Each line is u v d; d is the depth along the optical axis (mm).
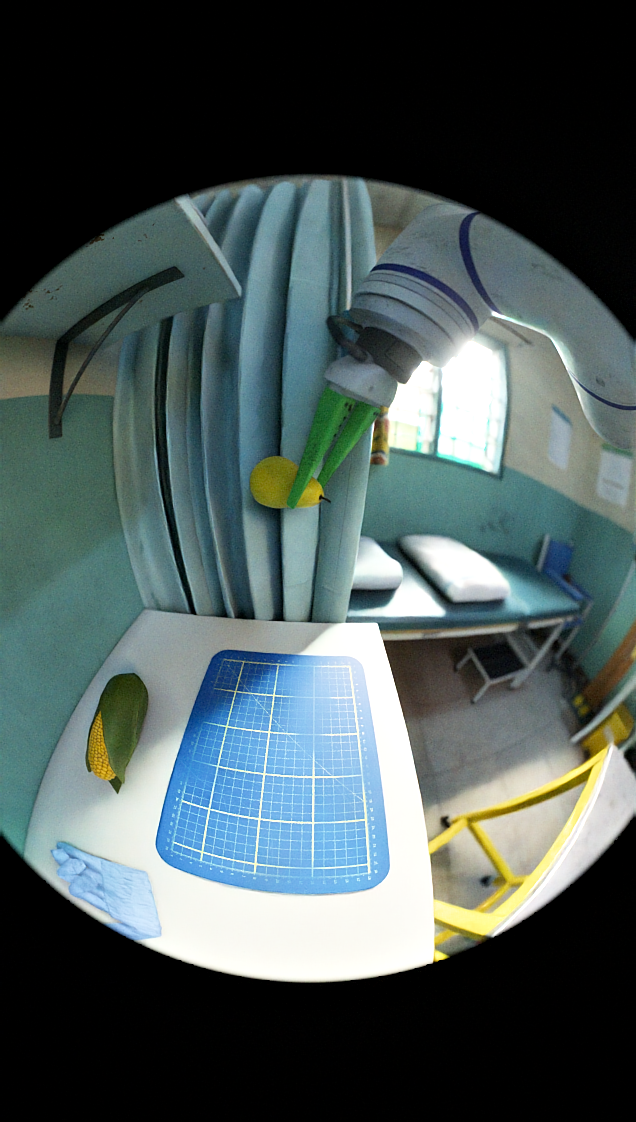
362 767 179
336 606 379
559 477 849
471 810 471
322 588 382
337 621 395
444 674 1196
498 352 566
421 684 1150
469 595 649
